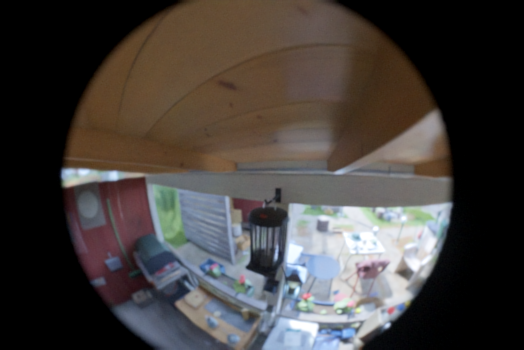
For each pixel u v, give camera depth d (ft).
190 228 9.327
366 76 0.280
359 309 2.092
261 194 1.688
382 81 0.198
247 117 0.900
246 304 2.321
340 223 11.939
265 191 1.655
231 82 0.504
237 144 1.642
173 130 1.047
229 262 7.278
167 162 1.530
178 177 2.687
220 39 0.234
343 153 1.036
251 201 13.321
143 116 0.651
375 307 1.677
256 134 1.264
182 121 0.888
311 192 1.382
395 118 0.210
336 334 0.826
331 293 3.920
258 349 1.498
